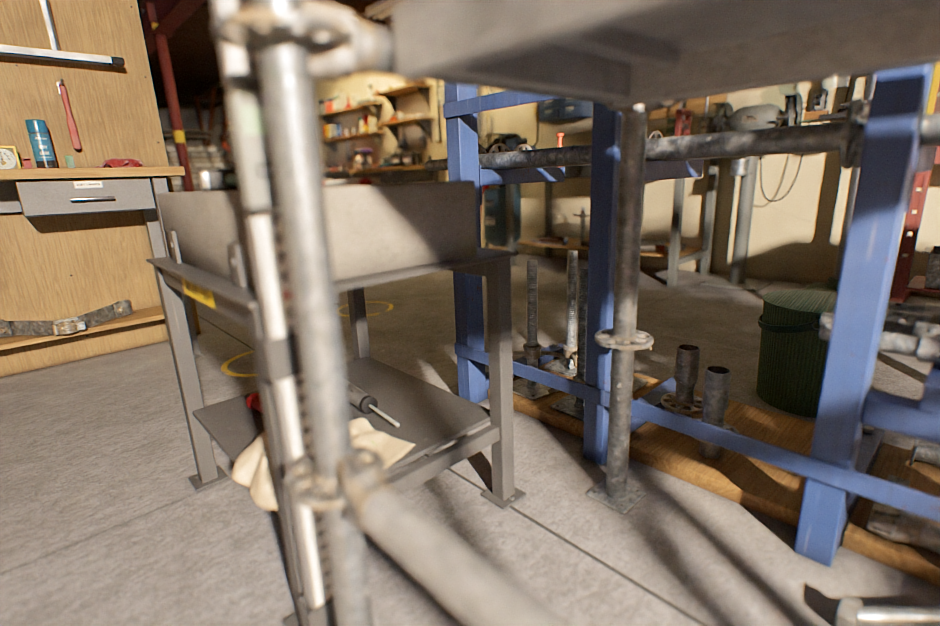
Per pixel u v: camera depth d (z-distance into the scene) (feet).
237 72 1.853
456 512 3.721
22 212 6.450
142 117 7.473
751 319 8.104
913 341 2.876
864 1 1.706
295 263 1.702
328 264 1.752
